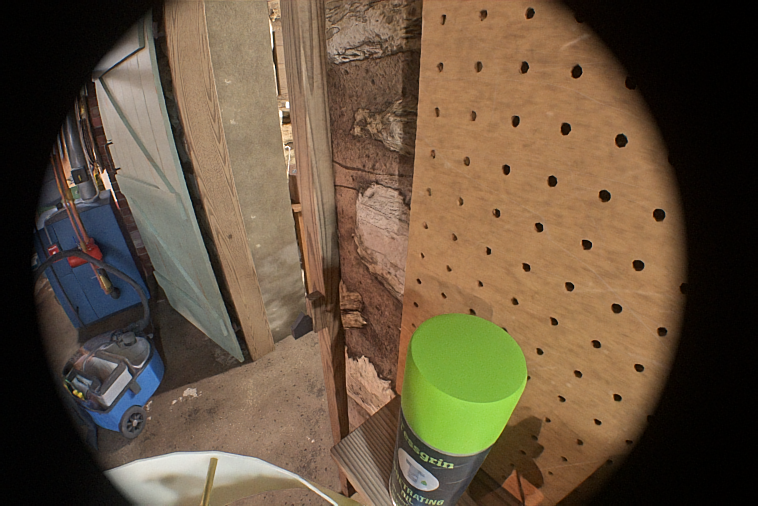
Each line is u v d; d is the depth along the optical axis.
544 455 0.194
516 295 0.173
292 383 1.593
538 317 0.166
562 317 0.154
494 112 0.145
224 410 1.444
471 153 0.164
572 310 0.148
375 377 0.505
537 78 0.122
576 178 0.126
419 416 0.148
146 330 1.936
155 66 0.893
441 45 0.151
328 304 0.540
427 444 0.153
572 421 0.167
